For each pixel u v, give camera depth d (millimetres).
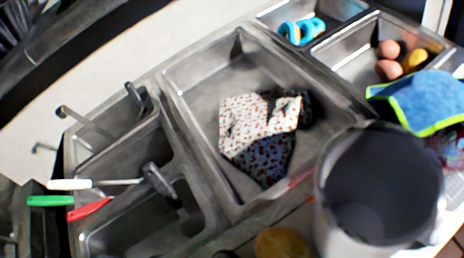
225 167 608
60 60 639
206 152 567
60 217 652
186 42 818
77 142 724
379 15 642
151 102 738
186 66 773
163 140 676
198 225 524
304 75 578
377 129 213
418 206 204
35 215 552
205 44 763
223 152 620
